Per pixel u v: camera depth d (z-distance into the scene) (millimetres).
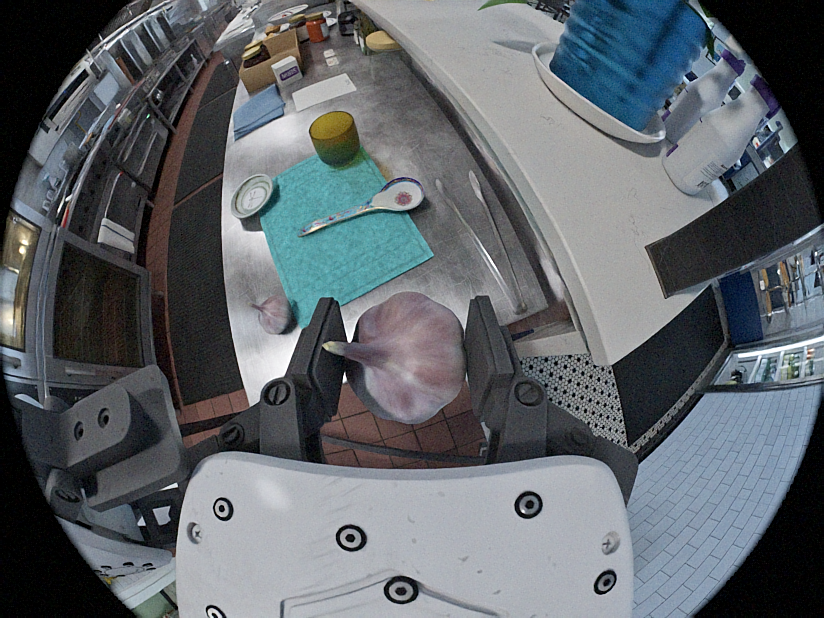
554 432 66
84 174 475
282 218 412
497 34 214
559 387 1219
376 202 399
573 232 151
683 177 148
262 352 372
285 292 386
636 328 139
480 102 175
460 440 1176
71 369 363
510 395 71
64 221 380
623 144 173
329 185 423
